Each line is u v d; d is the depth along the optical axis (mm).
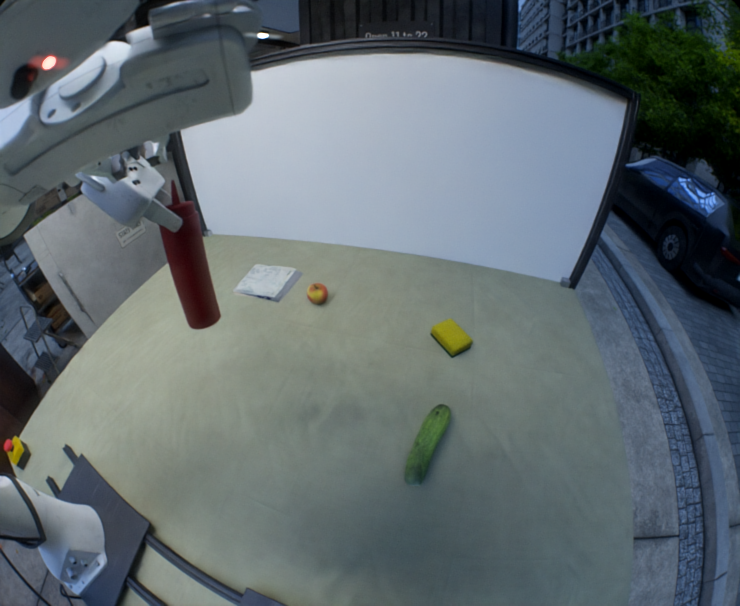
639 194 2926
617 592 179
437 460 453
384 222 918
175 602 213
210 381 577
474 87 551
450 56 508
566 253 782
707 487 550
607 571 224
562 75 438
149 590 212
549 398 531
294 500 398
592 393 525
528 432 477
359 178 831
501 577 278
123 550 241
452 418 516
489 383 573
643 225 2899
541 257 826
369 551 335
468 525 358
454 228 861
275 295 792
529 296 798
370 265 920
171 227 254
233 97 126
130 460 403
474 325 708
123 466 388
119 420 468
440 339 646
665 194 2277
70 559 143
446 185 772
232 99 128
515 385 564
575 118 504
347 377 596
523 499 378
